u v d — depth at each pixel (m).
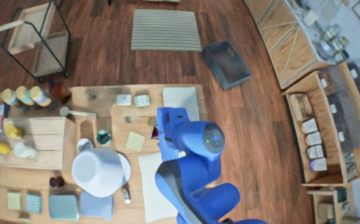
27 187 0.697
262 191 1.691
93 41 1.986
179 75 2.012
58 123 0.723
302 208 1.682
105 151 0.581
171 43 2.157
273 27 2.206
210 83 2.049
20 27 1.226
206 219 0.303
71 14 2.098
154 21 2.257
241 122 1.940
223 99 2.003
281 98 2.188
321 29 1.734
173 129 0.463
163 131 0.536
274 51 2.255
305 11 1.873
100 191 0.522
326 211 1.452
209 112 1.912
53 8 1.346
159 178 0.362
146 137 0.929
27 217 0.625
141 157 0.885
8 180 0.678
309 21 1.636
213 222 0.300
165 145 0.560
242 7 2.805
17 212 0.631
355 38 1.357
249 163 1.782
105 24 2.115
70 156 0.765
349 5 1.325
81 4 2.199
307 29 1.678
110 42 2.020
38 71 1.566
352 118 1.229
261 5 2.387
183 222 0.481
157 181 0.368
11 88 1.568
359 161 1.217
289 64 1.996
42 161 0.646
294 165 1.868
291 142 1.974
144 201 0.807
